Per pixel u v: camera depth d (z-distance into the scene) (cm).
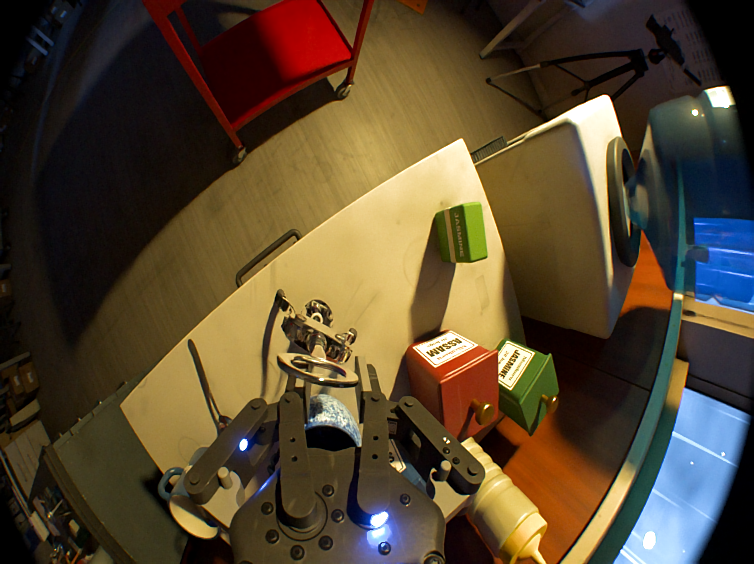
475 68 116.7
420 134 112.6
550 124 23.6
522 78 126.8
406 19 103.4
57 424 61.7
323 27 74.6
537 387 25.2
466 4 101.9
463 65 114.6
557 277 34.0
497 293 34.3
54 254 60.4
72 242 66.8
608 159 21.3
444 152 30.0
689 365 17.9
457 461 8.6
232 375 26.3
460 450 9.2
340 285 28.5
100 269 76.6
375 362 30.5
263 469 28.3
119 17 49.5
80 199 66.3
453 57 112.6
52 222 57.0
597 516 13.5
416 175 29.4
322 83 98.6
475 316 33.6
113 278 80.2
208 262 95.2
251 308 26.3
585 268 27.1
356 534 6.1
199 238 93.0
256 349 26.8
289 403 11.4
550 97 122.7
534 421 26.0
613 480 15.7
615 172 20.1
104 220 74.9
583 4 50.2
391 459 26.7
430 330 31.9
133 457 40.8
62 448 16.9
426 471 10.0
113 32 51.3
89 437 27.6
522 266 42.3
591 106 21.1
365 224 28.5
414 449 11.6
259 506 6.4
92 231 72.4
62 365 66.6
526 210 35.2
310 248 27.3
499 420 40.4
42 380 55.9
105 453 31.0
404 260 30.1
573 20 67.2
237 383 26.6
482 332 34.2
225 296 98.7
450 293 32.1
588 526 13.7
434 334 31.4
